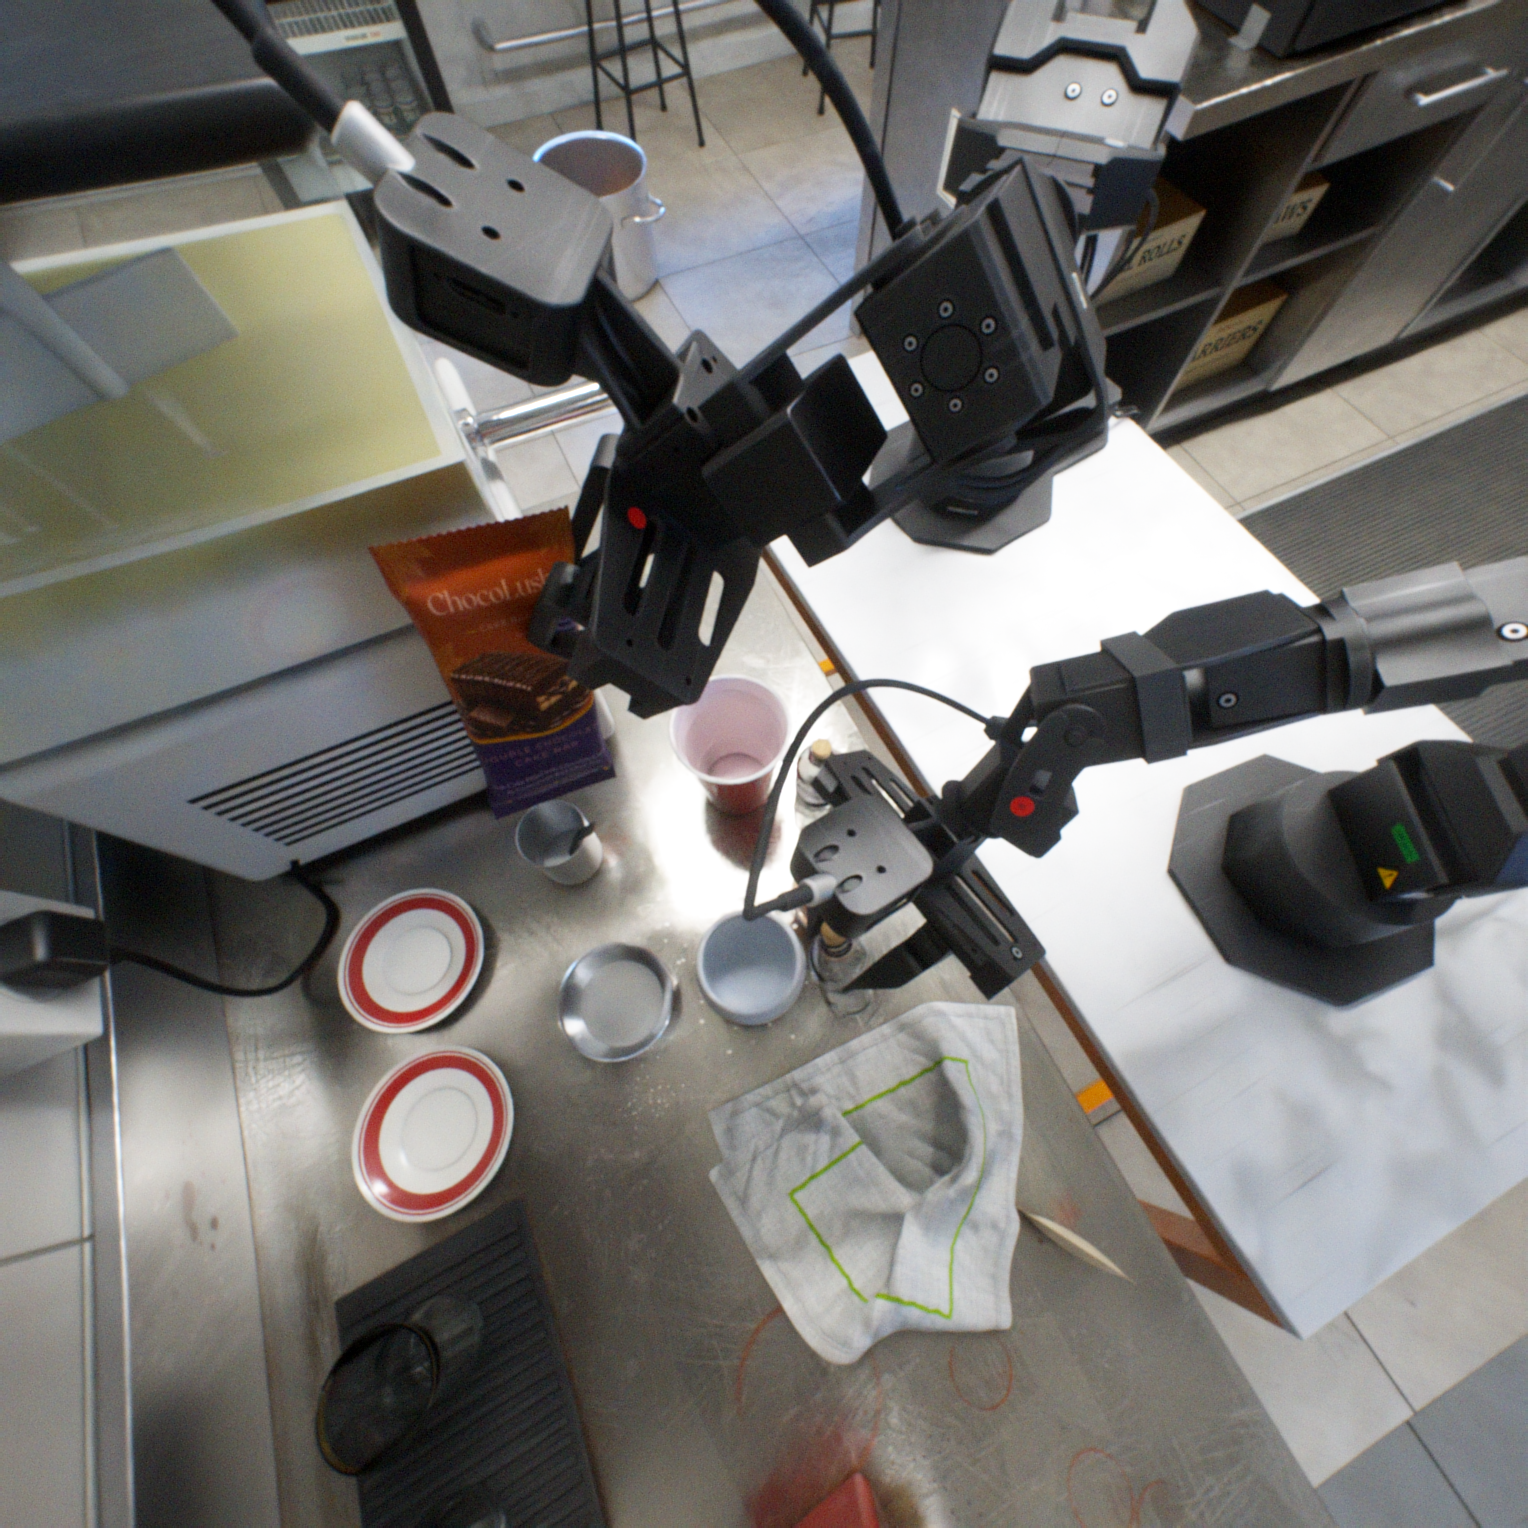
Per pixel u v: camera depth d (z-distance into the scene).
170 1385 0.408
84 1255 0.412
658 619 0.222
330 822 0.550
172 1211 0.448
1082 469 0.789
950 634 0.696
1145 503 0.768
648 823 0.624
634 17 2.570
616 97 2.828
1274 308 1.862
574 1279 0.486
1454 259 1.856
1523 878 0.429
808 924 0.430
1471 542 1.914
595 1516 0.434
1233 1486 0.448
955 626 0.700
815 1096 0.521
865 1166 0.500
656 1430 0.455
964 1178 0.475
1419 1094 0.528
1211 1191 0.501
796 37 0.146
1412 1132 0.518
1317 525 1.941
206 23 0.233
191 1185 0.467
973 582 0.722
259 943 0.579
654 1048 0.547
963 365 0.172
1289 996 0.556
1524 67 1.405
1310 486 1.997
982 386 0.173
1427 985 0.560
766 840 0.254
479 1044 0.548
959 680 0.674
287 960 0.573
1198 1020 0.548
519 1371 0.460
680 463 0.213
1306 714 0.279
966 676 0.676
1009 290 0.161
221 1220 0.478
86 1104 0.445
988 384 0.173
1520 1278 1.244
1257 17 1.158
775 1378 0.465
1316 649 0.266
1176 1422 0.459
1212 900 0.578
